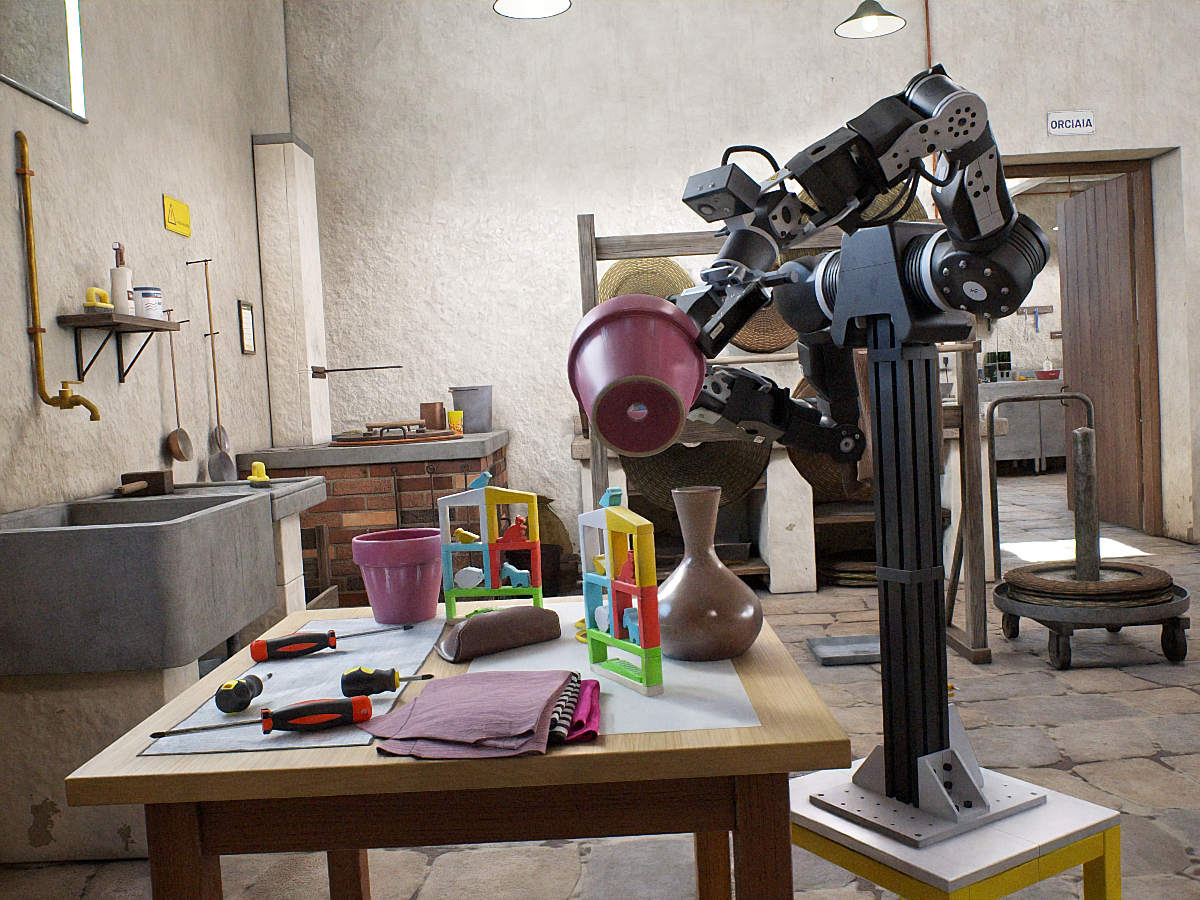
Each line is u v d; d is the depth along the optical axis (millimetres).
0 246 3027
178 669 2673
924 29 6050
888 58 6060
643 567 1170
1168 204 6247
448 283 6139
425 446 4883
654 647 1179
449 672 1331
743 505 6191
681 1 6053
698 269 6126
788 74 6068
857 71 6065
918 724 1436
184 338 4365
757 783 1056
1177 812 2545
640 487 4068
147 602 2497
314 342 5573
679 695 1176
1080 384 7494
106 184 3721
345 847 1070
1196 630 4234
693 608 1298
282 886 2429
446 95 6087
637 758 1005
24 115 3190
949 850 1331
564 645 1438
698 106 6080
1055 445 10522
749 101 6077
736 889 1096
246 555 2983
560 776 1006
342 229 6128
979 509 3936
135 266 3928
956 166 1163
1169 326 6317
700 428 3944
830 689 3734
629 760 1005
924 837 1350
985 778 1532
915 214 4016
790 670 1253
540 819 1067
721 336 1123
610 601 1236
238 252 5089
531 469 6189
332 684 1297
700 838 1699
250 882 2463
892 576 1449
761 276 1116
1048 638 4253
